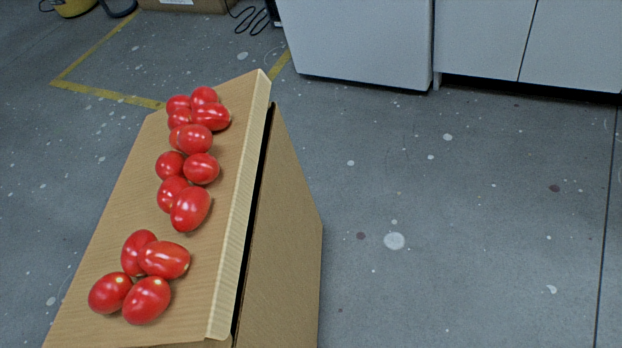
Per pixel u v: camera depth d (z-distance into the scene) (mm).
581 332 878
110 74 2014
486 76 1283
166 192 565
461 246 1059
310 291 957
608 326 874
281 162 802
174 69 1913
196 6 2192
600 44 1054
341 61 1455
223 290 494
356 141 1373
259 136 669
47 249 1362
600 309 898
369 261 1088
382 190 1225
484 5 1107
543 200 1091
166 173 605
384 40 1298
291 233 831
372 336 965
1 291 1290
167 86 1834
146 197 670
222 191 586
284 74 1700
